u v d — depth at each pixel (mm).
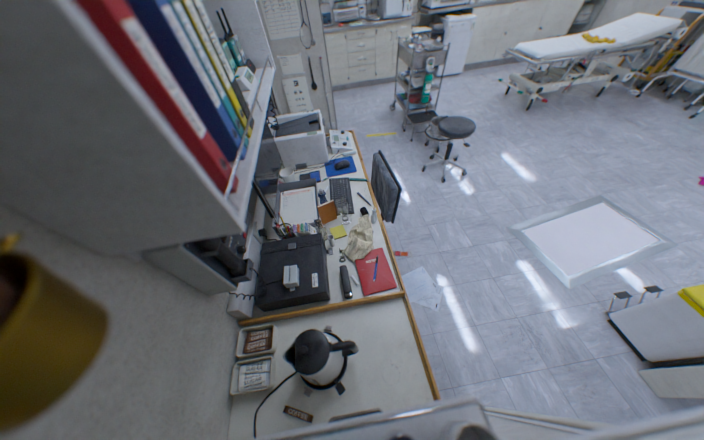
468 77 4065
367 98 3864
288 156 1432
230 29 896
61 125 245
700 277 1549
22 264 209
